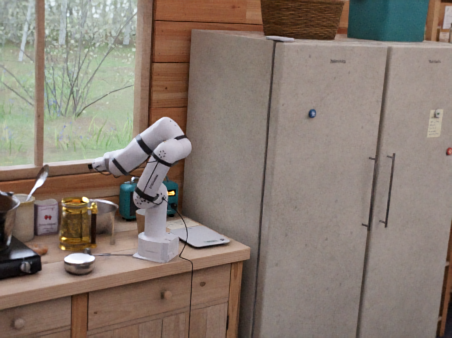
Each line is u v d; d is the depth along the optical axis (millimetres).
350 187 3214
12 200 2683
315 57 2925
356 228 3297
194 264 2841
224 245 3002
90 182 3181
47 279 2536
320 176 3087
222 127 3160
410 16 3448
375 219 3363
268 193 2955
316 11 3060
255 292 3092
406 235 3529
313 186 3074
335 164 3126
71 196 3140
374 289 3469
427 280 3712
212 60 3177
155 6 3197
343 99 3071
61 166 3112
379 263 3450
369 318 3493
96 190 3207
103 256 2788
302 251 3118
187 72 3360
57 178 3083
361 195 3269
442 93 3462
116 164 2724
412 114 3363
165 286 2816
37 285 2480
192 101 3321
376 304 3502
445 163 3594
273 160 2916
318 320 3275
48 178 3063
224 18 3419
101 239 2975
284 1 3014
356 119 3145
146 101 3295
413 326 3724
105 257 2779
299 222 3070
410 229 3538
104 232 3062
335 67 3004
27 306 2481
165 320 2852
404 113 3327
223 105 3142
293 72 2872
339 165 3142
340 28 3882
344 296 3347
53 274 2583
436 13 3763
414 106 3359
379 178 3320
